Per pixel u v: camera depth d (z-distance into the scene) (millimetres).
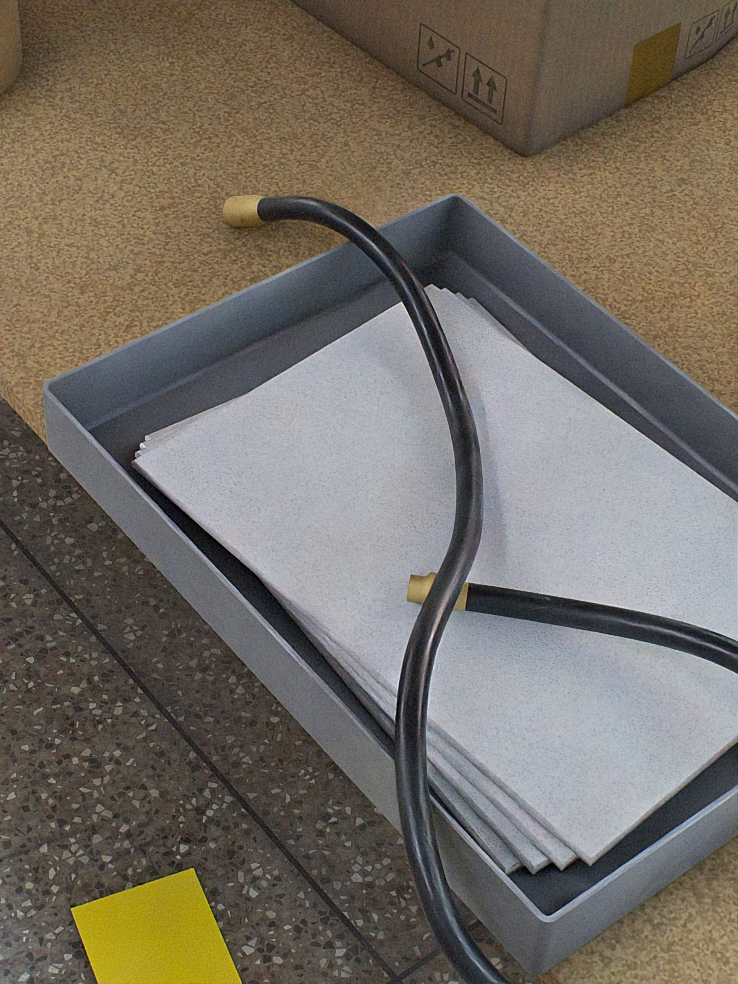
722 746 955
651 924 917
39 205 1260
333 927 1136
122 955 1116
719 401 1090
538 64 1262
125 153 1301
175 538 1010
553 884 925
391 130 1331
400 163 1307
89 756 1210
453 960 867
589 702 970
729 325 1209
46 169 1286
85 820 1178
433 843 881
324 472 1070
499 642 994
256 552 1028
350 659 990
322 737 968
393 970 1118
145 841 1170
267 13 1422
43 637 1273
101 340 1175
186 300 1203
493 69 1294
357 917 1141
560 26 1250
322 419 1099
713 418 1098
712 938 913
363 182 1291
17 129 1314
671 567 1033
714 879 935
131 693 1245
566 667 984
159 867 1158
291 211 1197
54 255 1227
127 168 1290
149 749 1216
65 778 1198
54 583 1304
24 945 1119
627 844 942
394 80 1371
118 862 1159
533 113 1290
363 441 1088
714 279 1239
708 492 1072
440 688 972
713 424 1100
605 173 1309
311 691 954
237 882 1153
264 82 1363
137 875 1154
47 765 1204
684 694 976
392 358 1135
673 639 969
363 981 1113
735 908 925
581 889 924
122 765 1207
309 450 1081
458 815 943
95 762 1207
